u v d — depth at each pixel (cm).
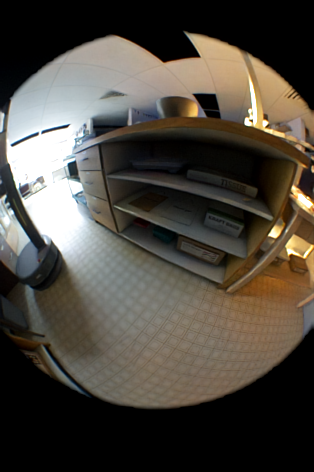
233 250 43.4
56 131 198.7
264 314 31.0
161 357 26.1
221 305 50.4
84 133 259.2
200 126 21.7
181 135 42.5
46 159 320.0
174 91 123.4
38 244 53.1
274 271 41.3
